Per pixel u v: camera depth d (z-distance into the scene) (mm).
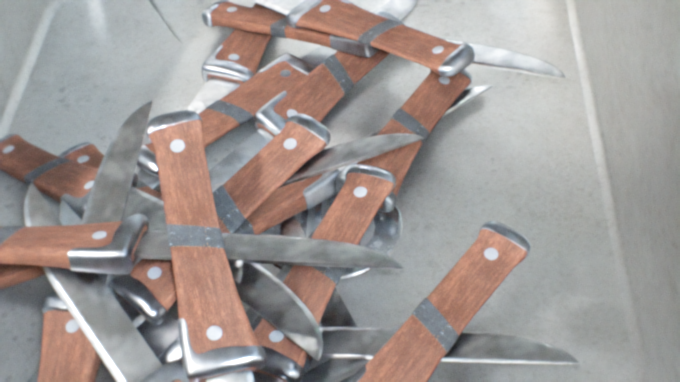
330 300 658
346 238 644
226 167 743
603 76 754
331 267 632
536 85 803
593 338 634
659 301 591
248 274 638
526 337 638
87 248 597
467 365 627
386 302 665
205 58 856
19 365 650
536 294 661
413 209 720
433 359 596
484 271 624
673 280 563
